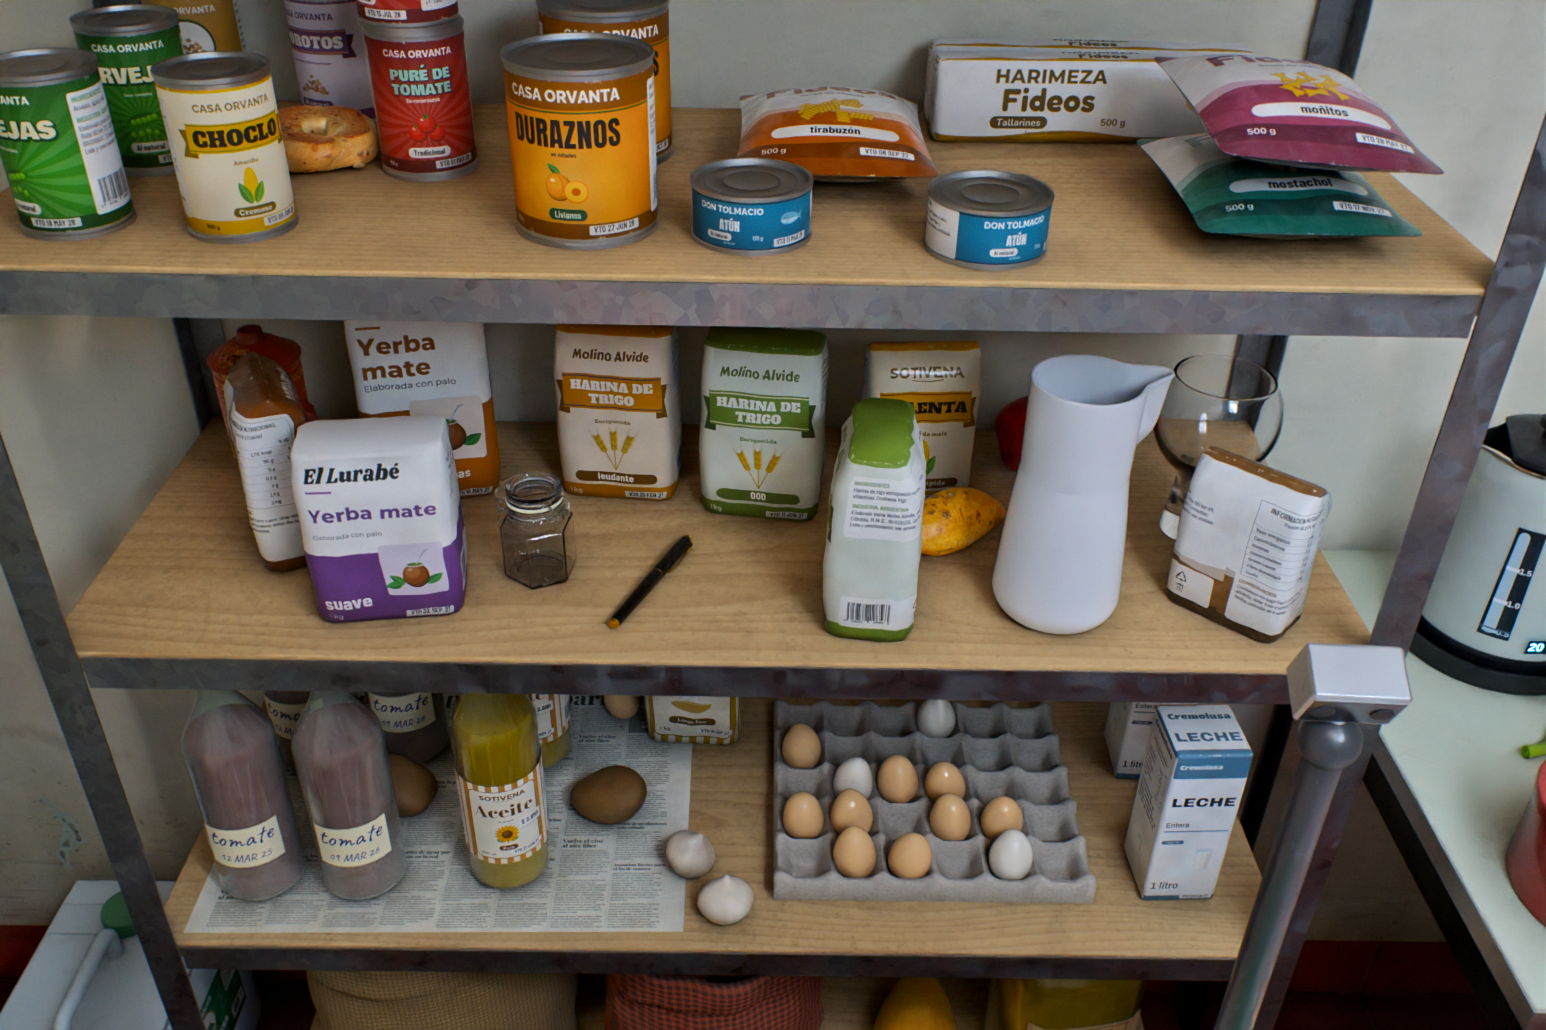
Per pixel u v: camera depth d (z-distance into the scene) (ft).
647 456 3.915
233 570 3.678
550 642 3.437
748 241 2.892
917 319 2.857
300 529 3.619
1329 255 2.972
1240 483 3.363
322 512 3.288
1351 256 2.970
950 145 3.588
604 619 3.522
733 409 3.748
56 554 4.749
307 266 2.818
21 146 2.798
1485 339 2.880
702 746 4.730
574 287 2.817
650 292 2.823
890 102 3.344
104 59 3.116
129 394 4.396
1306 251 2.990
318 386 4.380
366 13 3.081
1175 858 4.071
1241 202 2.906
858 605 3.394
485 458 3.931
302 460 3.246
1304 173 2.958
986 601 3.619
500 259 2.868
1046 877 4.139
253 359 3.602
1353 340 4.288
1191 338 4.284
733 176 2.982
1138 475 4.191
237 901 4.112
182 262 2.824
